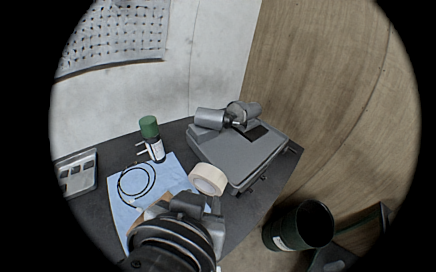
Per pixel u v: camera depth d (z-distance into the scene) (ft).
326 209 1.859
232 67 2.556
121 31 0.725
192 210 0.257
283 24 1.806
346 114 1.525
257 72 2.684
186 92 2.070
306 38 1.624
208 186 1.137
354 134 1.463
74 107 0.614
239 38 2.189
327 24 1.223
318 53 1.584
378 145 1.093
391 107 0.814
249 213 1.007
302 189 2.543
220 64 2.274
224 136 1.847
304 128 2.230
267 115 2.841
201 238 0.168
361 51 0.989
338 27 1.107
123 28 0.721
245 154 1.594
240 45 2.328
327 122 1.838
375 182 1.108
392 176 0.789
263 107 2.862
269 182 1.403
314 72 1.769
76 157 0.633
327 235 1.353
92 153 0.871
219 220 0.307
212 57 2.043
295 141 2.457
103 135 1.145
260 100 2.867
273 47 2.176
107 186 0.720
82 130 0.804
